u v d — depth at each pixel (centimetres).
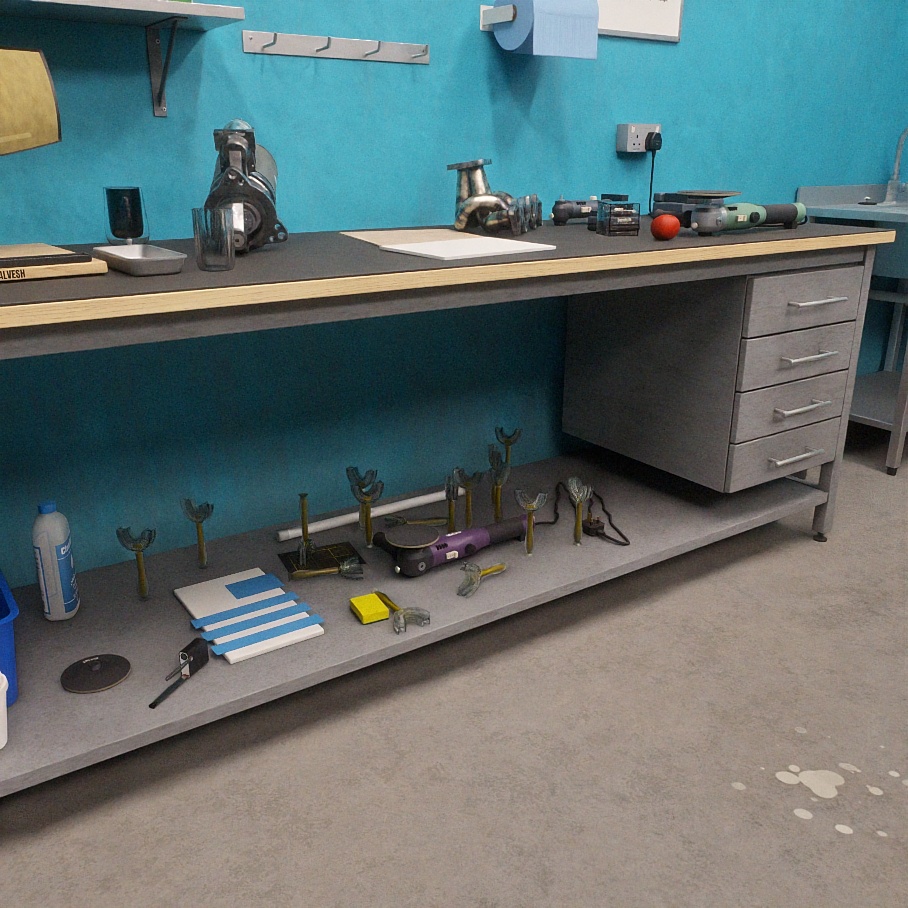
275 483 232.3
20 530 198.5
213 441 219.2
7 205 179.5
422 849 145.0
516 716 179.1
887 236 229.0
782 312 217.1
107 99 184.7
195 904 134.3
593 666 196.6
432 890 137.0
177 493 217.5
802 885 138.3
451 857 143.4
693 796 157.2
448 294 160.2
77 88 181.0
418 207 234.1
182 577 202.0
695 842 146.8
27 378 190.7
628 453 252.9
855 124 331.2
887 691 187.9
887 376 374.0
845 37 314.3
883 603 224.4
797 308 213.8
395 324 240.0
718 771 163.5
